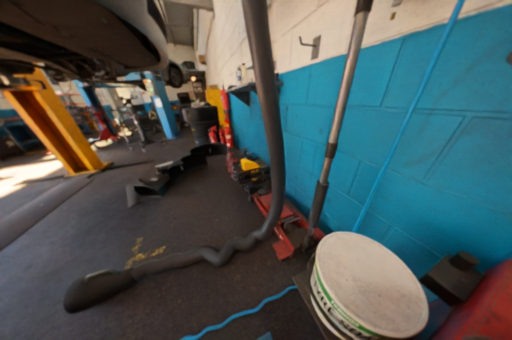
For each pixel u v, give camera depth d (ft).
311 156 3.152
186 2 7.413
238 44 5.655
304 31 2.506
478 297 0.843
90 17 2.000
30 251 3.233
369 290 0.961
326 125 2.568
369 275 1.044
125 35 2.604
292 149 3.794
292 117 3.464
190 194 5.135
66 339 1.953
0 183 6.529
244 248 2.994
